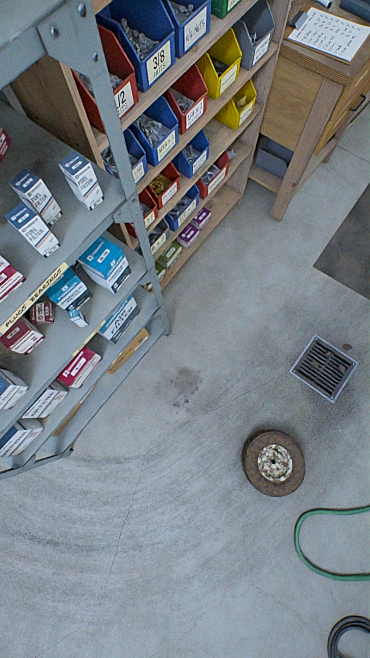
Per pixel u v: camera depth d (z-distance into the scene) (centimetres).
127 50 71.9
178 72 81.6
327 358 175.6
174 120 96.9
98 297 95.4
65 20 35.3
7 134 68.4
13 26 33.2
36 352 90.7
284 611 141.8
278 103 141.1
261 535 150.4
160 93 80.7
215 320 182.7
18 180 54.7
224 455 161.0
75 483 158.6
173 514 153.6
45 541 151.5
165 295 188.0
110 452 162.5
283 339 178.5
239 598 143.4
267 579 145.3
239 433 164.0
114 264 84.6
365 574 145.3
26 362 89.9
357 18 123.2
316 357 175.1
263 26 110.5
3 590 146.2
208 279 190.6
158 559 148.3
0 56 32.8
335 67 116.1
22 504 156.3
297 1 126.8
